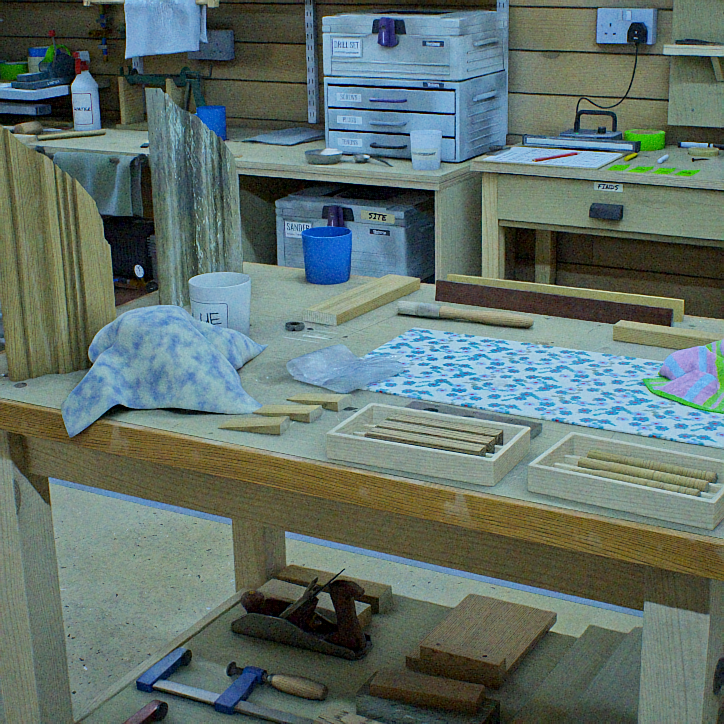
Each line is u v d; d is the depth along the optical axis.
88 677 2.619
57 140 4.010
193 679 2.136
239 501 1.677
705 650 1.394
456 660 2.111
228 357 1.798
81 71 4.140
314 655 2.199
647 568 1.400
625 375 1.772
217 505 1.696
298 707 2.055
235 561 2.470
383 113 3.546
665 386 1.692
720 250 3.551
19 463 1.837
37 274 1.791
